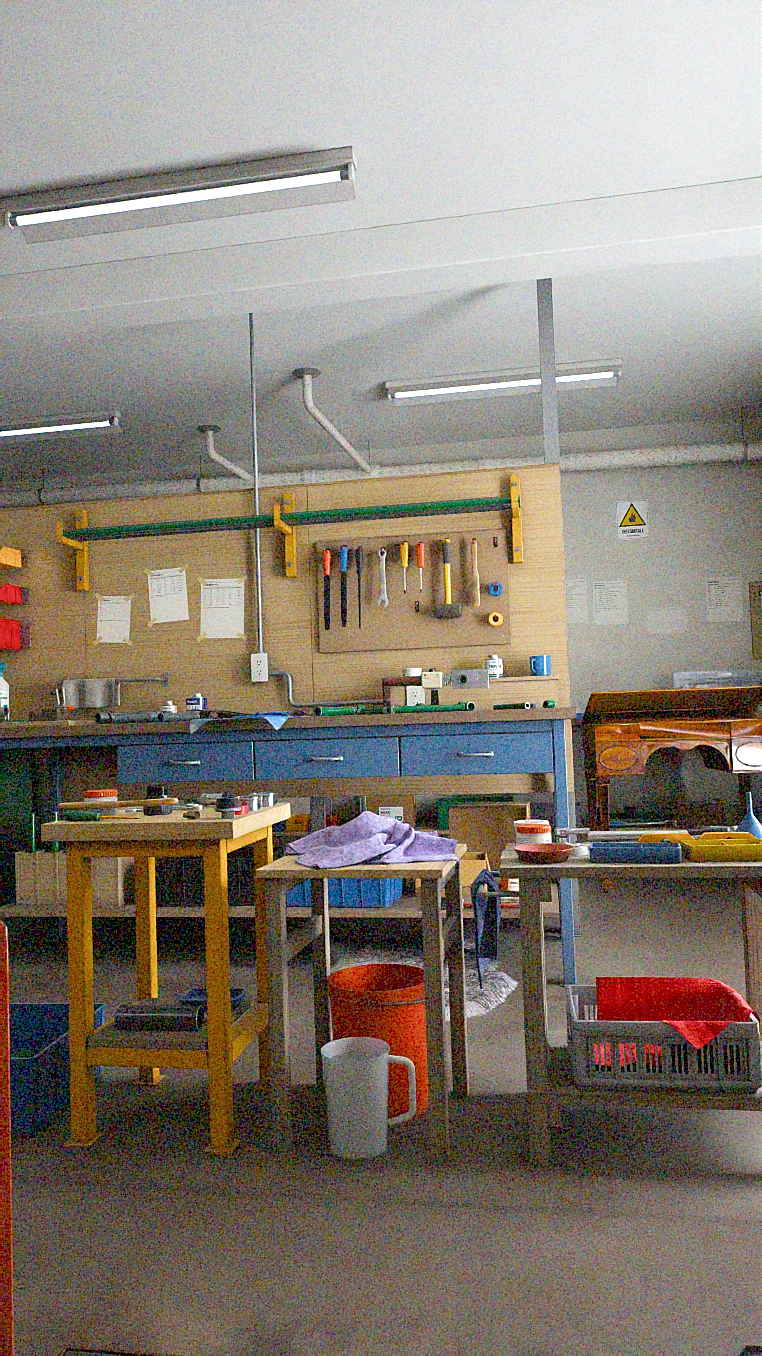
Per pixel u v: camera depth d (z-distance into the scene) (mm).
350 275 3433
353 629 3756
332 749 3072
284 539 3840
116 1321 1316
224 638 3868
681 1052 1710
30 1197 1681
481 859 3517
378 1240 1501
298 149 2956
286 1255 1467
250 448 6056
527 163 3071
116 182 3084
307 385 4779
